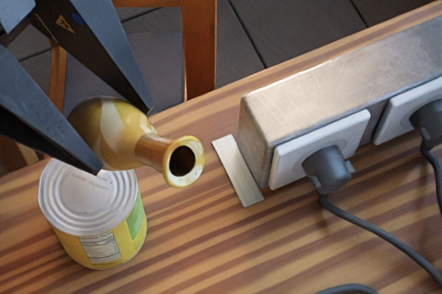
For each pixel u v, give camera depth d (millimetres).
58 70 1549
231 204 727
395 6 1870
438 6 812
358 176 739
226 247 712
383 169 742
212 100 768
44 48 1818
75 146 443
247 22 1849
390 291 698
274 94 659
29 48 1818
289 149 644
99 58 460
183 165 442
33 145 458
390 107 667
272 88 662
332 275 703
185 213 724
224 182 736
